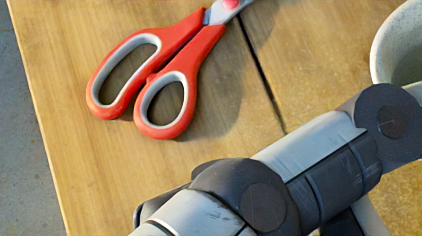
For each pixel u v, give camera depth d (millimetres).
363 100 206
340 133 201
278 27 503
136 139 486
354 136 200
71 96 505
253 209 181
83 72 511
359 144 200
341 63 486
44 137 496
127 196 471
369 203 220
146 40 505
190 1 521
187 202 182
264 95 485
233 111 483
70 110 501
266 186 184
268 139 473
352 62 486
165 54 495
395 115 207
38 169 1423
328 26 498
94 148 487
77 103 502
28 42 526
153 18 519
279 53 496
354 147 199
